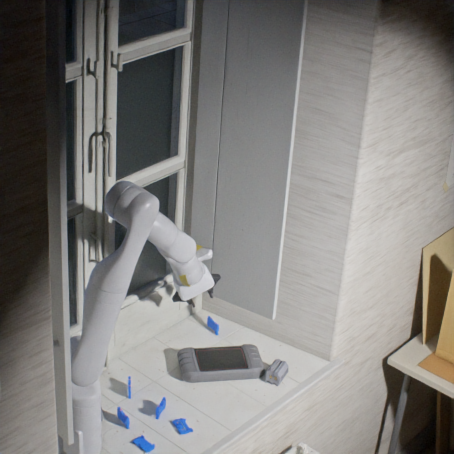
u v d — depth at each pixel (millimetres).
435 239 3166
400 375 3386
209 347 2892
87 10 2272
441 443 3778
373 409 3321
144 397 2737
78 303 2673
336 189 2683
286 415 2844
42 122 1714
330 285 2821
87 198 2519
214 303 3085
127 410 2685
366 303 2959
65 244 2062
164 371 2842
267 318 2995
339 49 2507
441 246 3202
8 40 1586
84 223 2547
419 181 2921
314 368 2896
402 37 2533
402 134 2729
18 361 1898
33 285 1852
